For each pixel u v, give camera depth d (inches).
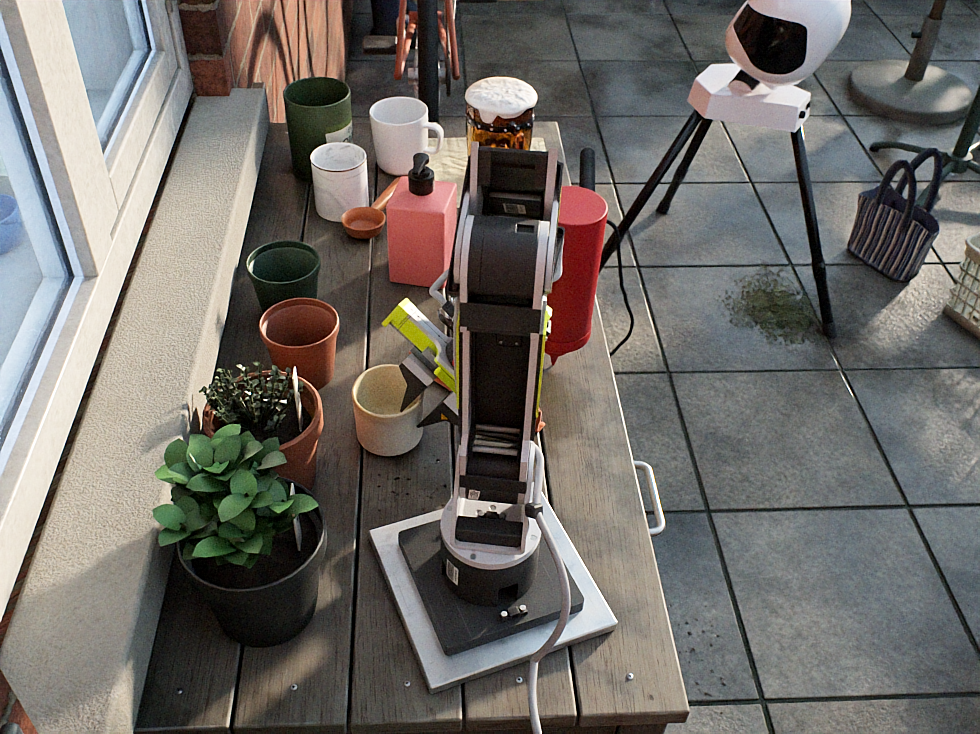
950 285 109.14
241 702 34.24
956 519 84.09
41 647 30.12
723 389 95.60
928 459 89.25
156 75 49.38
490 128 56.67
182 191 49.49
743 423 92.17
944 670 73.24
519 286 26.60
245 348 48.17
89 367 38.43
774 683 72.13
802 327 103.05
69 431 37.88
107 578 32.05
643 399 94.34
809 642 74.77
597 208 41.25
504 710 34.24
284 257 49.78
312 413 40.10
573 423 44.81
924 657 74.02
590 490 41.84
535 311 27.23
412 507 40.93
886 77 141.66
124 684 29.67
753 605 77.14
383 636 36.32
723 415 92.91
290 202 57.98
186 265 44.86
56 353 36.30
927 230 107.41
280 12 78.65
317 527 35.30
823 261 97.80
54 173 36.52
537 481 34.25
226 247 46.17
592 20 161.23
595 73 146.71
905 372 98.06
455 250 26.61
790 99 89.46
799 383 96.49
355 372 47.05
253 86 62.65
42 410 34.08
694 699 71.02
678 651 73.92
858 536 82.49
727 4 167.54
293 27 86.54
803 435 91.17
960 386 96.69
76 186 37.41
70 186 36.95
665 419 92.38
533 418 31.80
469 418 32.76
